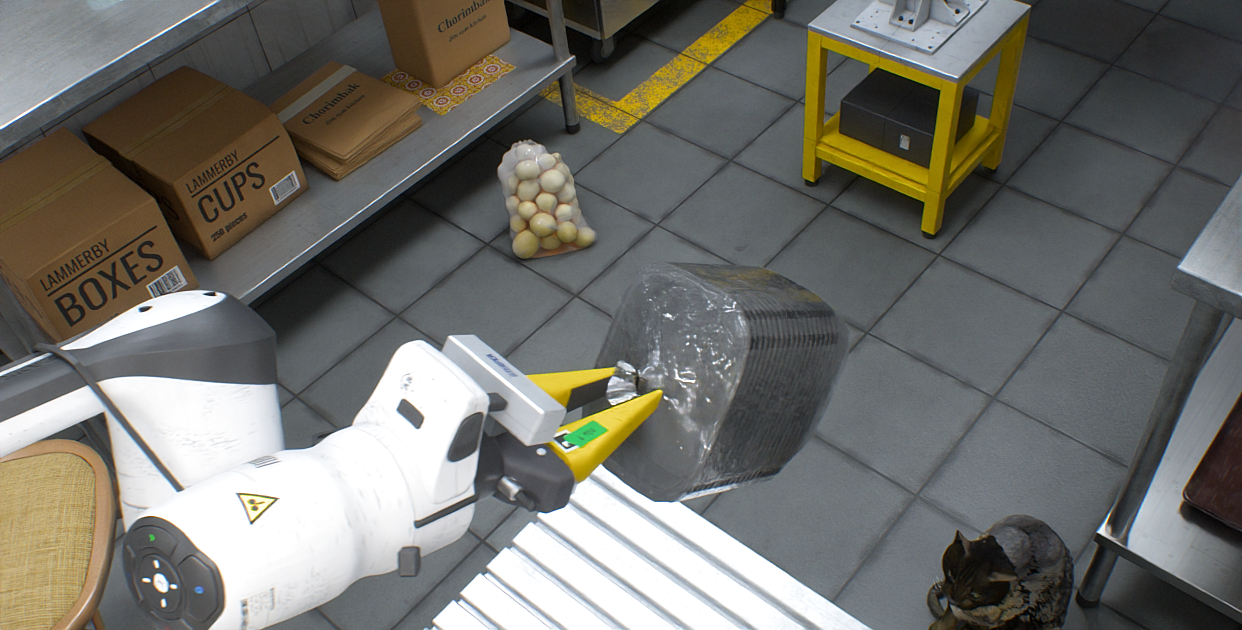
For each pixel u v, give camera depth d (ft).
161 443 2.080
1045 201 8.972
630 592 3.908
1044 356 7.918
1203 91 9.714
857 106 8.722
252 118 8.149
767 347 2.760
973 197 9.081
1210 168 9.052
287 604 1.935
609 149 9.945
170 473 2.043
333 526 1.974
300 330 8.782
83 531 5.866
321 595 1.993
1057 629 6.293
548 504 2.362
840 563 6.972
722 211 9.254
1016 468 7.318
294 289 9.103
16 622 5.502
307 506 1.956
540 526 4.123
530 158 8.786
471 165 9.974
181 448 2.084
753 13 11.173
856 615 6.730
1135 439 7.379
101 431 7.578
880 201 9.154
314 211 8.533
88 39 6.556
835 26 8.222
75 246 7.215
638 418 2.676
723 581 3.860
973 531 7.037
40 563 5.682
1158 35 10.314
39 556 5.712
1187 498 6.061
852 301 8.440
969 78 7.859
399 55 9.547
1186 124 9.441
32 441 1.937
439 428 2.113
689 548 4.003
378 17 10.316
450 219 9.507
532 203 8.874
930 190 8.469
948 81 7.744
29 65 6.432
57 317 7.336
